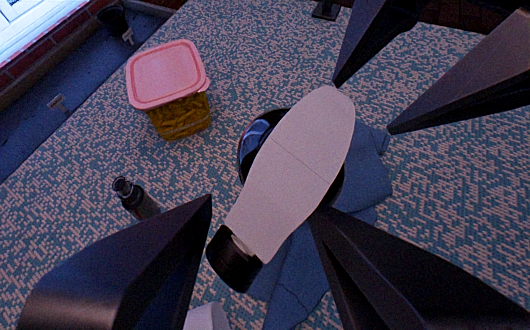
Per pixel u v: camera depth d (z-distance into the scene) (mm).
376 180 447
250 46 738
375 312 82
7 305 429
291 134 114
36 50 1299
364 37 167
